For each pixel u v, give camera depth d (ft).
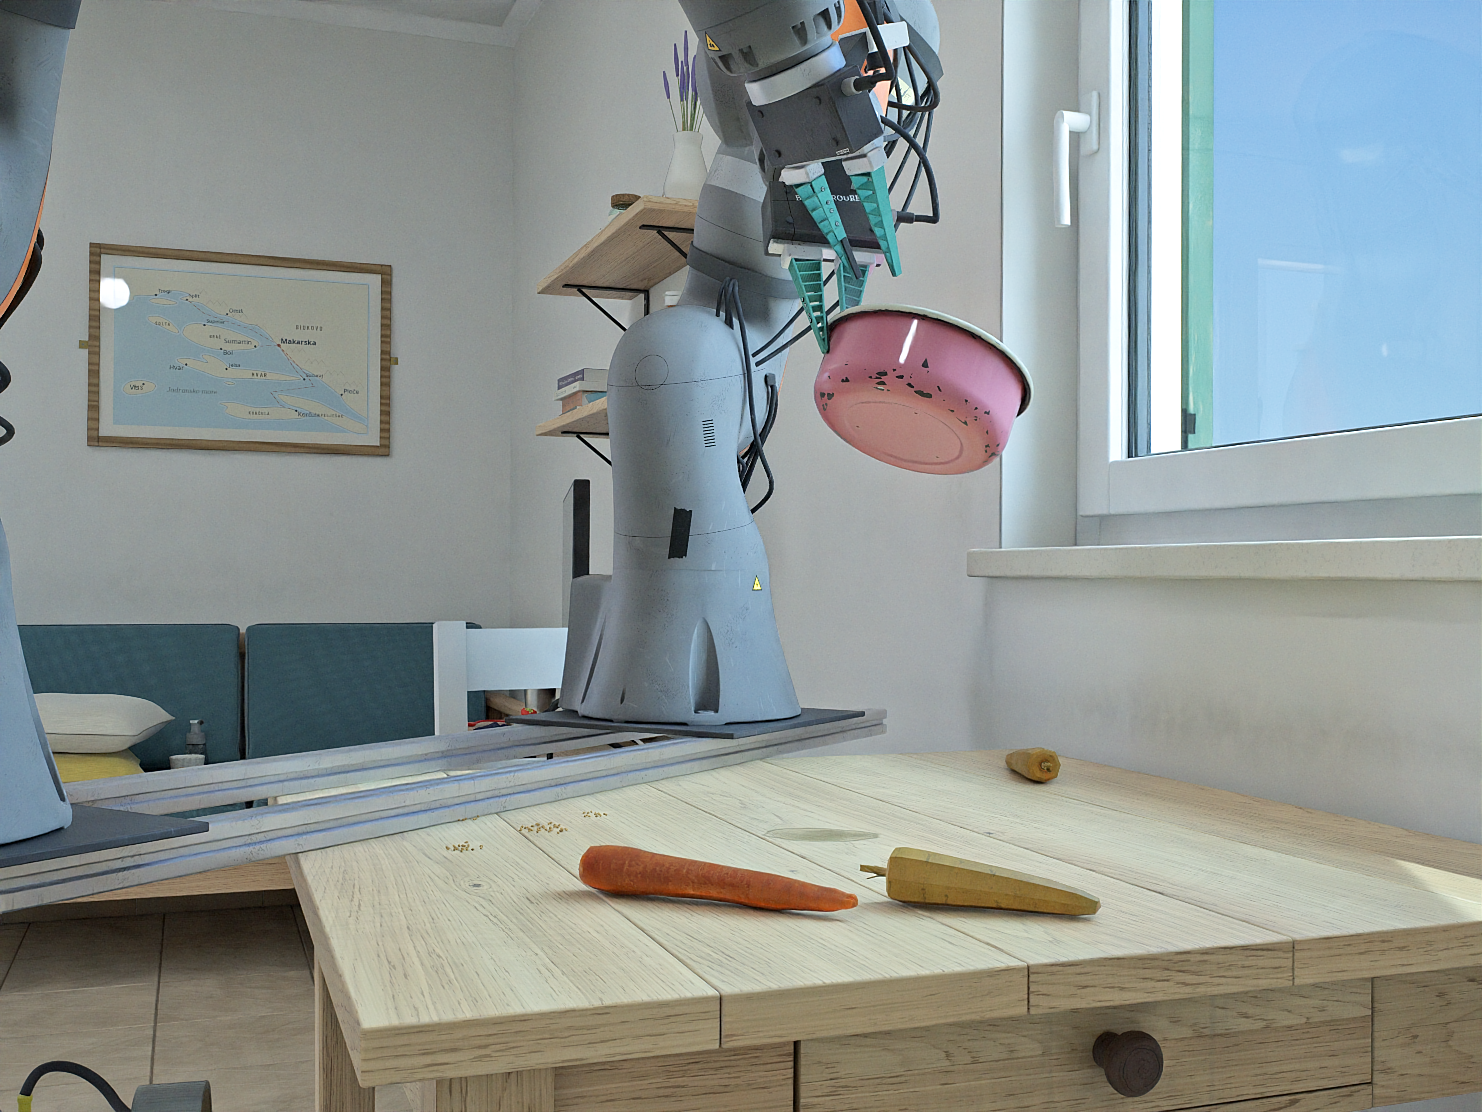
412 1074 2.074
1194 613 4.634
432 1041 2.084
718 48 3.248
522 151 14.227
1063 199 5.561
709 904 2.825
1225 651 4.493
